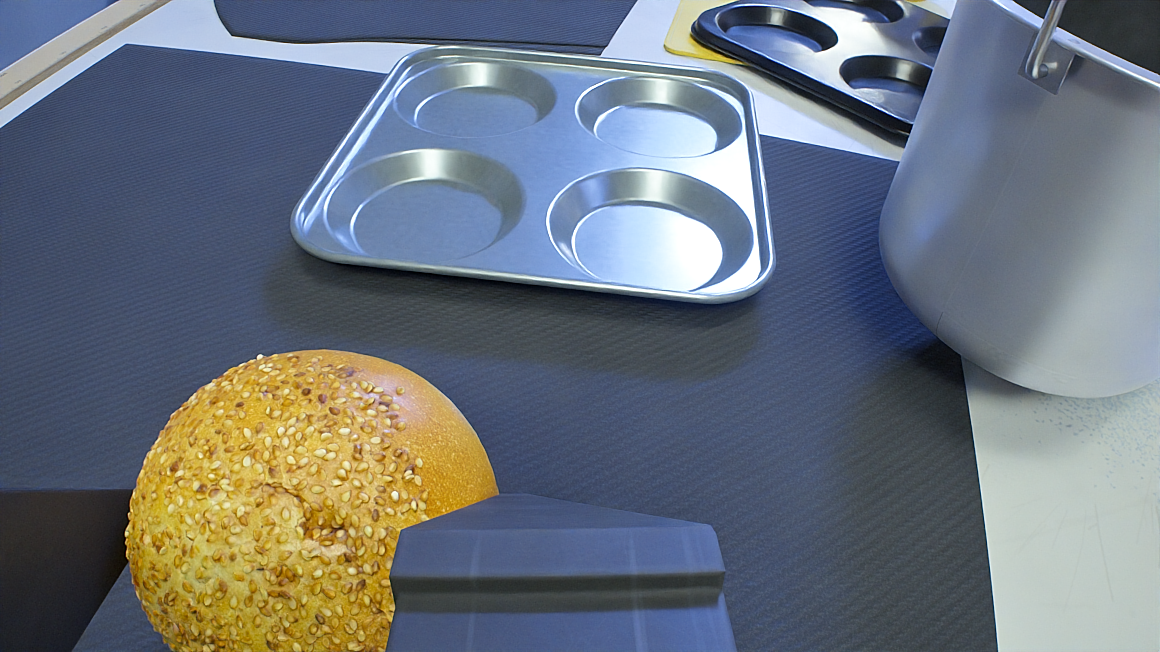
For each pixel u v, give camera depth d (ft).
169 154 1.403
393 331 1.080
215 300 1.107
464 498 0.445
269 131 1.476
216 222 1.248
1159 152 0.615
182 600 0.392
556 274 1.116
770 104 1.672
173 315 1.078
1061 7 0.583
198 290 1.121
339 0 2.004
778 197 1.386
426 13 1.946
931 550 0.855
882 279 1.224
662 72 1.625
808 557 0.847
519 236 1.178
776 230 1.310
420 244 1.223
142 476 0.431
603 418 0.985
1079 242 0.709
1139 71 0.583
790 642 0.770
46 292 1.099
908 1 2.298
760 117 1.622
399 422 0.440
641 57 1.815
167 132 1.464
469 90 1.627
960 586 0.820
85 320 1.059
